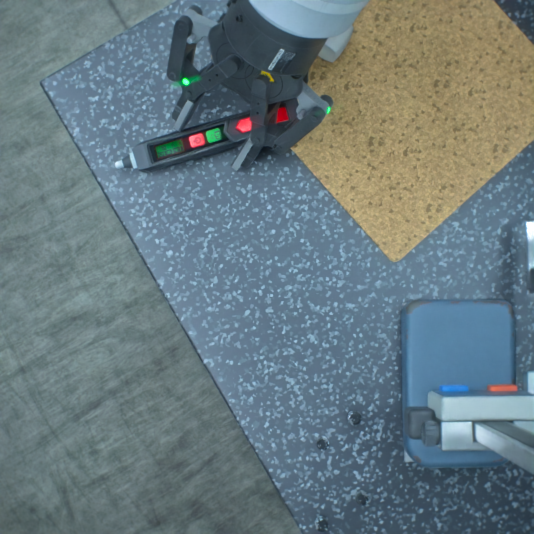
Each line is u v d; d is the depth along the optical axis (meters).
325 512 1.056
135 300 1.904
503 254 1.065
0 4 1.923
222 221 1.067
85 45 1.920
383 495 1.057
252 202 1.067
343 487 1.057
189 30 0.974
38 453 1.895
